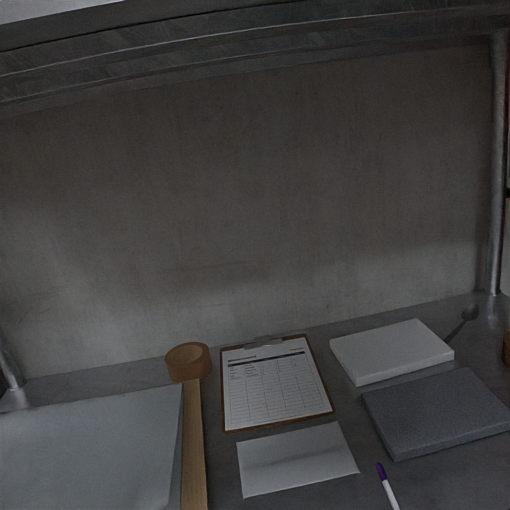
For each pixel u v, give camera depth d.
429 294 1.207
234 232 1.070
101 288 1.079
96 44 0.408
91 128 0.940
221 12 0.412
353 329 1.088
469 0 0.434
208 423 0.840
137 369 1.063
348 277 1.154
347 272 1.148
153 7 0.355
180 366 0.965
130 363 1.094
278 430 0.793
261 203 1.052
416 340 0.951
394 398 0.786
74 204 0.996
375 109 1.003
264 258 1.104
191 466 0.697
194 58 0.649
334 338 1.063
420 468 0.652
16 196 0.970
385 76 0.977
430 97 1.007
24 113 0.897
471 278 1.207
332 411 0.814
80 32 0.394
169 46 0.440
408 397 0.782
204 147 0.988
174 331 1.147
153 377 1.021
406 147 1.045
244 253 1.093
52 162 0.955
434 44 0.946
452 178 1.089
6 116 0.890
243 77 0.943
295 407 0.841
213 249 1.079
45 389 1.028
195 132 0.973
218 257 1.088
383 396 0.797
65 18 0.333
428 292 1.204
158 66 0.646
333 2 0.421
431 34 0.676
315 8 0.421
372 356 0.925
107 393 0.982
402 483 0.632
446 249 1.162
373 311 1.202
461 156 1.071
